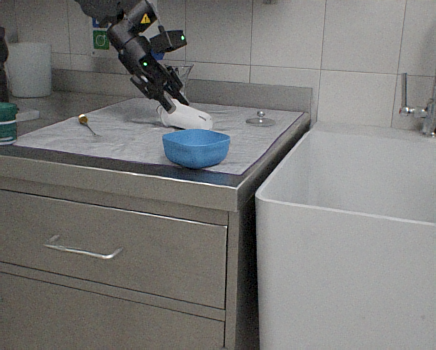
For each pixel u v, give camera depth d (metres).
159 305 0.918
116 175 0.854
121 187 0.857
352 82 1.290
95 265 0.941
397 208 1.208
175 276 0.889
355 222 0.758
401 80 1.194
